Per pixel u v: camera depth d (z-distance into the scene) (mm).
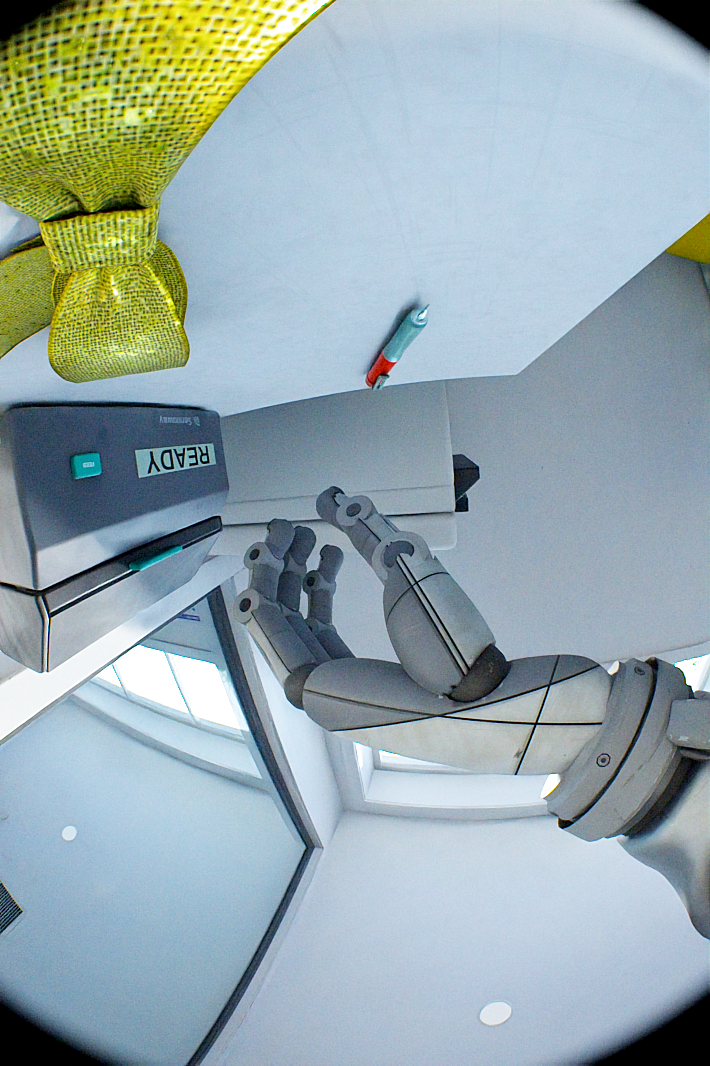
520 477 790
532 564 831
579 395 693
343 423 407
